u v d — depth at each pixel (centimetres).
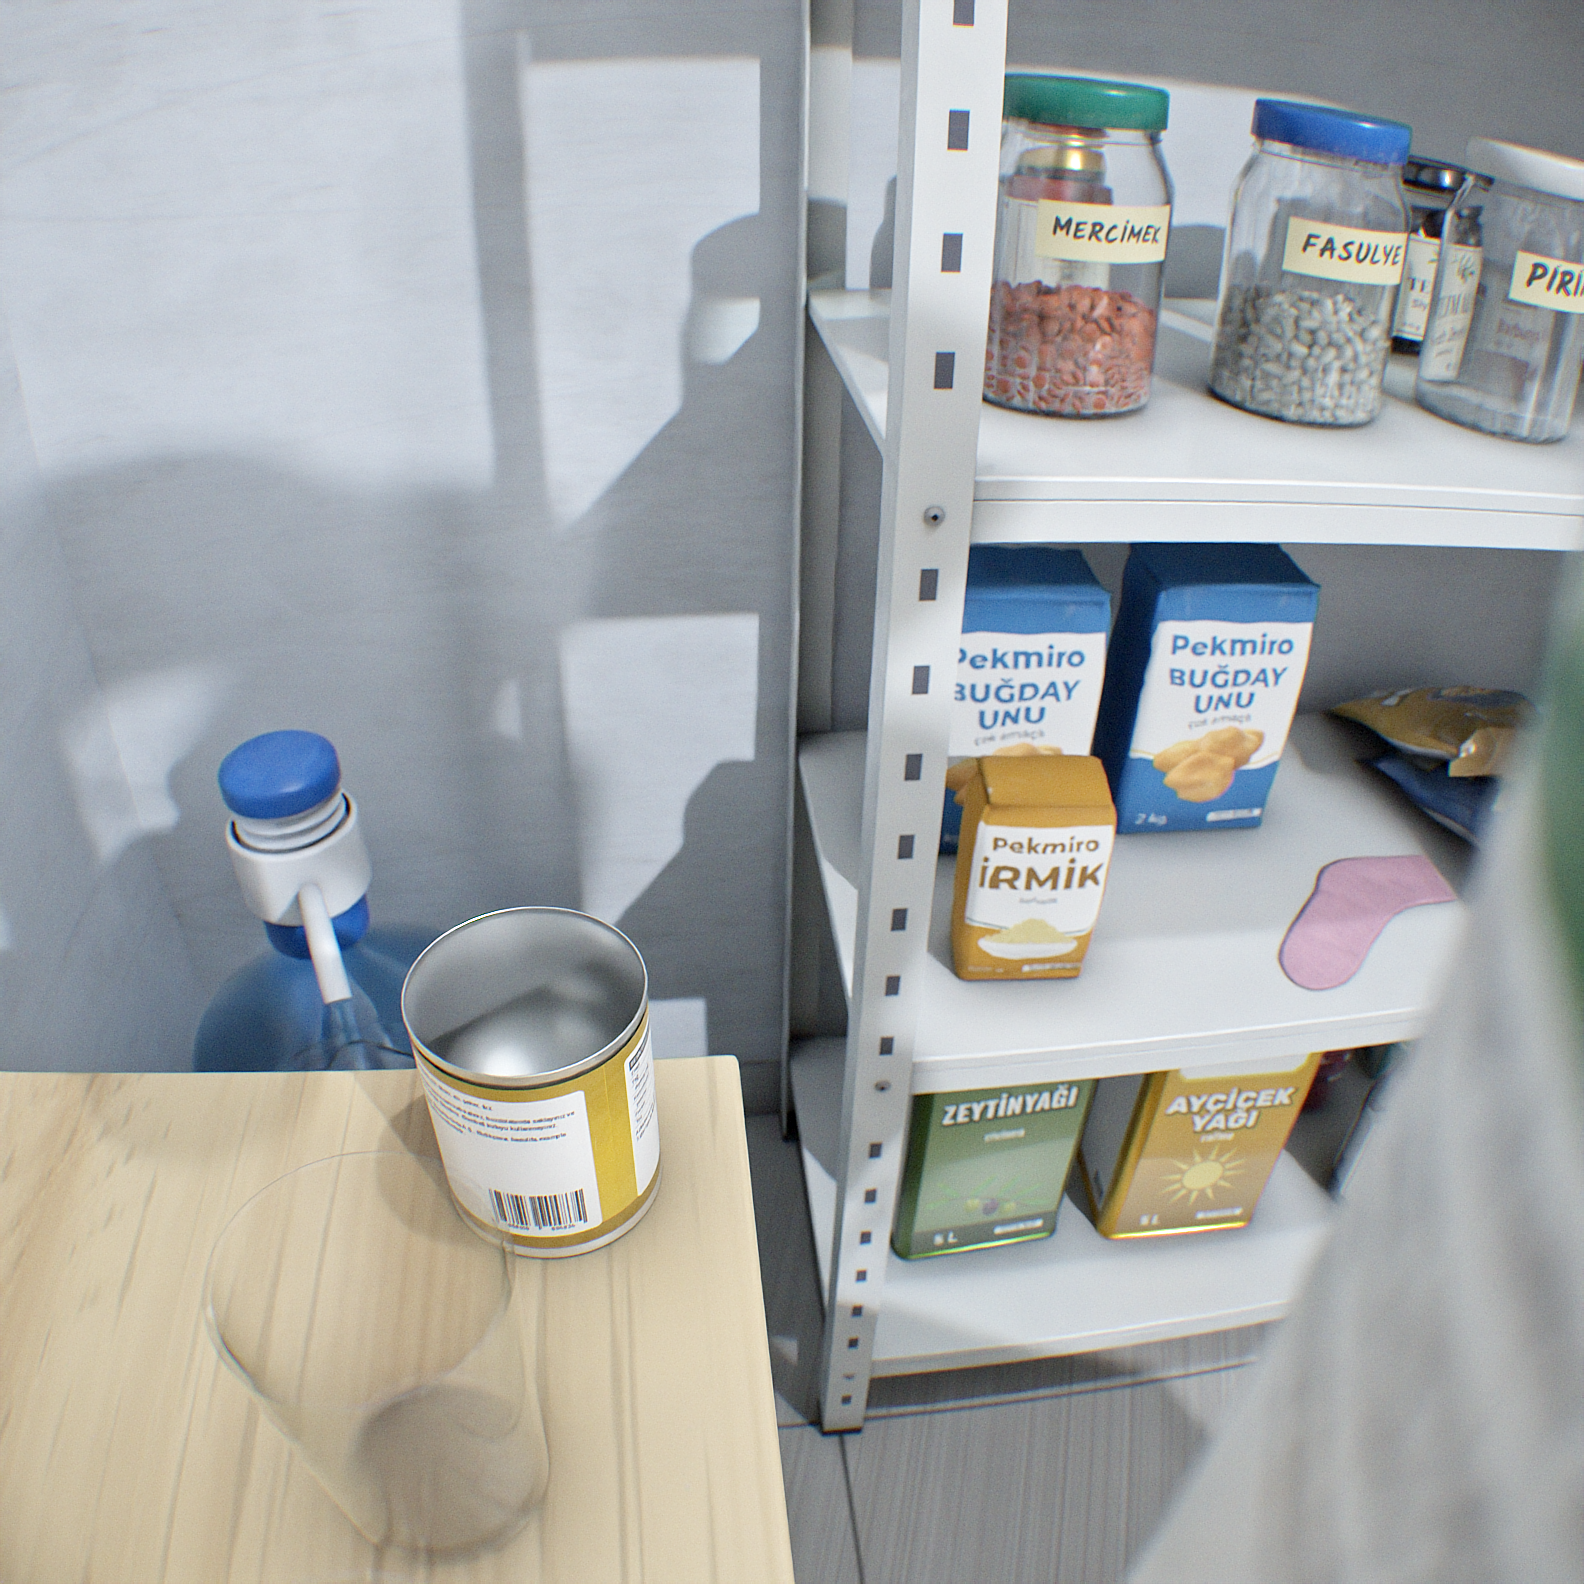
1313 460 57.5
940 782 62.5
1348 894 87.1
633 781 108.9
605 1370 32.3
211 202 77.5
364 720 102.9
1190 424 61.0
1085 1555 92.4
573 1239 34.9
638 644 101.2
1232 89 78.7
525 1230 34.5
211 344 83.4
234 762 80.5
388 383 86.8
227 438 87.6
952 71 43.2
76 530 90.2
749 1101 132.7
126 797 103.3
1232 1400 104.0
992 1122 94.6
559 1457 30.0
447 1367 32.1
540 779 107.9
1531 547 57.8
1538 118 79.6
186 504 90.2
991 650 81.7
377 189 78.6
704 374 88.8
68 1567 25.7
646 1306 34.0
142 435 86.6
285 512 91.6
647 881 115.5
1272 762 90.2
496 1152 32.5
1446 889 87.4
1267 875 89.4
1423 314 74.7
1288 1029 77.1
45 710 88.2
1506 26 75.3
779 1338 111.5
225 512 91.0
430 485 91.7
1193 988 79.8
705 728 106.4
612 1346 32.9
